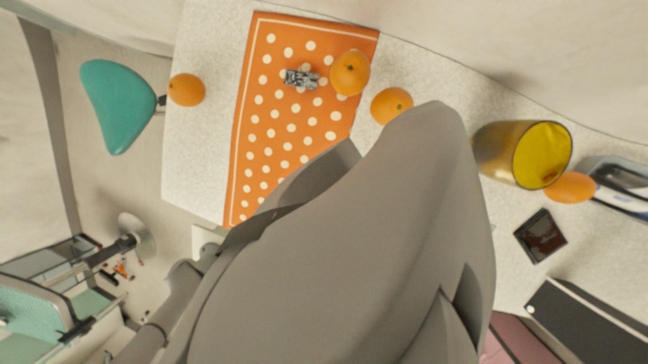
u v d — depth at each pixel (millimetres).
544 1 91
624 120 161
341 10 188
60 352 1451
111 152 572
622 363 182
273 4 208
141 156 1330
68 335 817
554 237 228
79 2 359
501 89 198
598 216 218
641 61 107
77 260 1688
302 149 250
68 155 1475
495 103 204
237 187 278
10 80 1077
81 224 1737
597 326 196
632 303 249
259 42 219
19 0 549
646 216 196
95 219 1658
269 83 232
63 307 776
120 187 1459
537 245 235
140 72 1145
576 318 210
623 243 224
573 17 93
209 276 51
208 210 302
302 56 219
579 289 231
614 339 187
